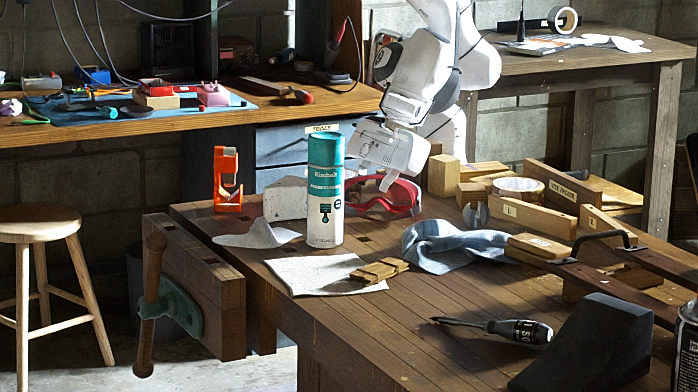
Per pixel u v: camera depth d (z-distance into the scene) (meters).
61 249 4.716
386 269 2.492
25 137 3.866
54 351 4.418
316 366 2.482
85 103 4.140
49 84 4.347
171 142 4.791
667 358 2.189
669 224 5.581
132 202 4.784
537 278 2.512
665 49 4.913
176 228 2.746
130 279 4.475
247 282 2.555
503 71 4.633
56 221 4.167
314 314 2.333
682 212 5.784
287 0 4.841
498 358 2.178
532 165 2.991
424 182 3.025
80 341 4.496
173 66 4.554
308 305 2.370
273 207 2.771
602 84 4.907
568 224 2.700
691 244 5.498
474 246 2.641
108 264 4.731
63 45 4.541
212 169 4.534
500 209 2.821
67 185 4.668
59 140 3.910
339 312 2.343
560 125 5.483
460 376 2.112
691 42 5.652
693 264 2.596
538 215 2.751
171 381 4.225
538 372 2.070
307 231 2.655
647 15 5.523
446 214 2.850
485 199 2.883
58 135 3.905
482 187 2.896
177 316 2.653
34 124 3.951
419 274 2.520
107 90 4.313
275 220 2.781
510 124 5.374
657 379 2.115
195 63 4.631
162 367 4.319
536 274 2.531
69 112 4.077
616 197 5.233
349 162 4.366
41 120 3.994
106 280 4.816
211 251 2.615
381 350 2.198
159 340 4.494
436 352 2.195
